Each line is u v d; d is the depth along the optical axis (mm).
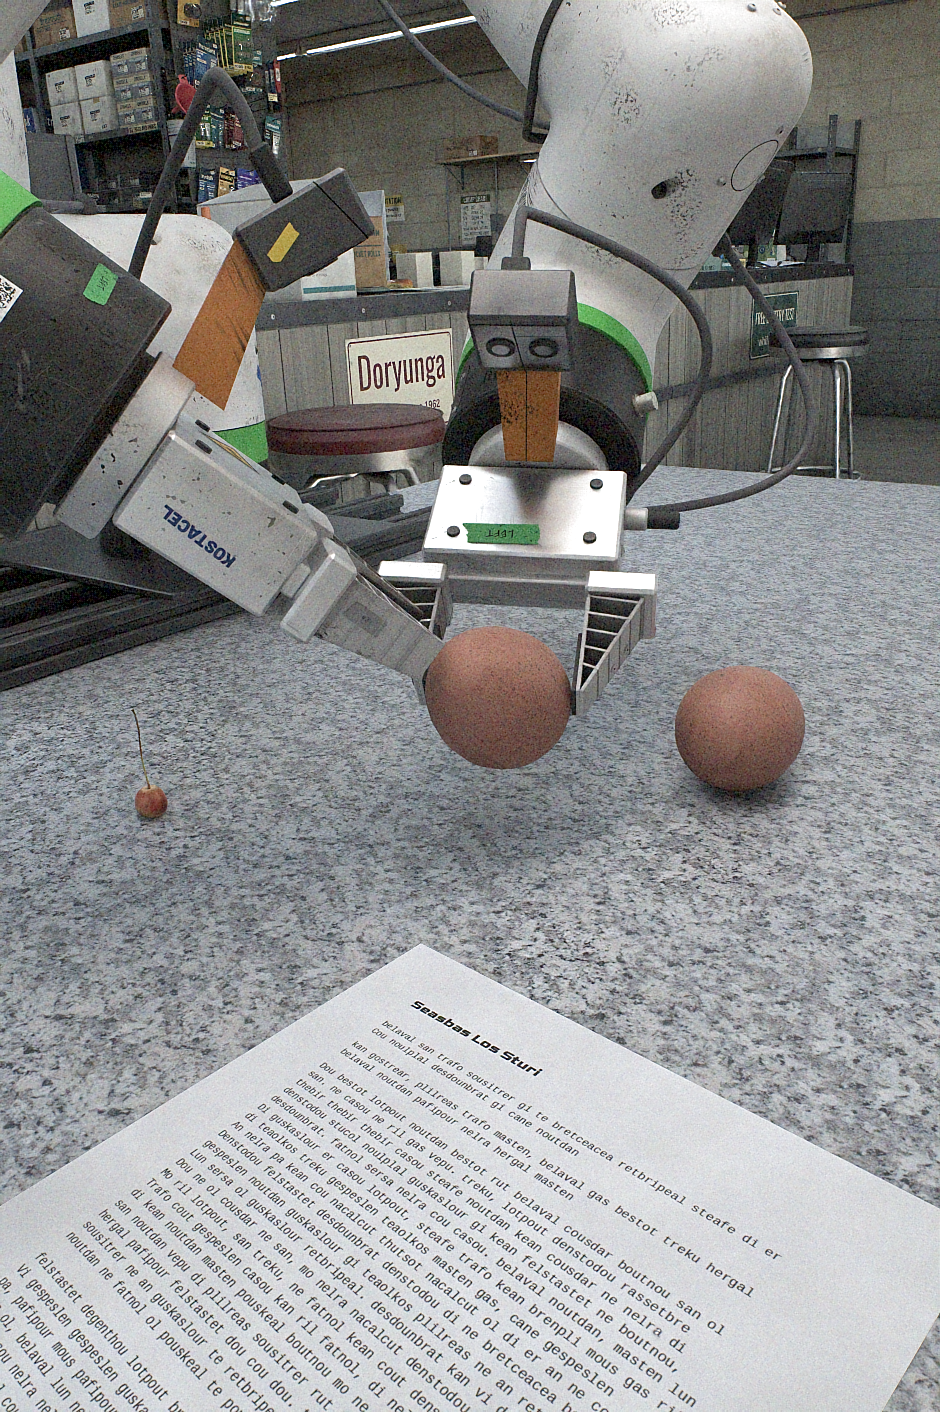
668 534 1036
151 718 654
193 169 4879
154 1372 261
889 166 7035
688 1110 334
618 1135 325
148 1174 319
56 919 450
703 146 503
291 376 2439
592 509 503
